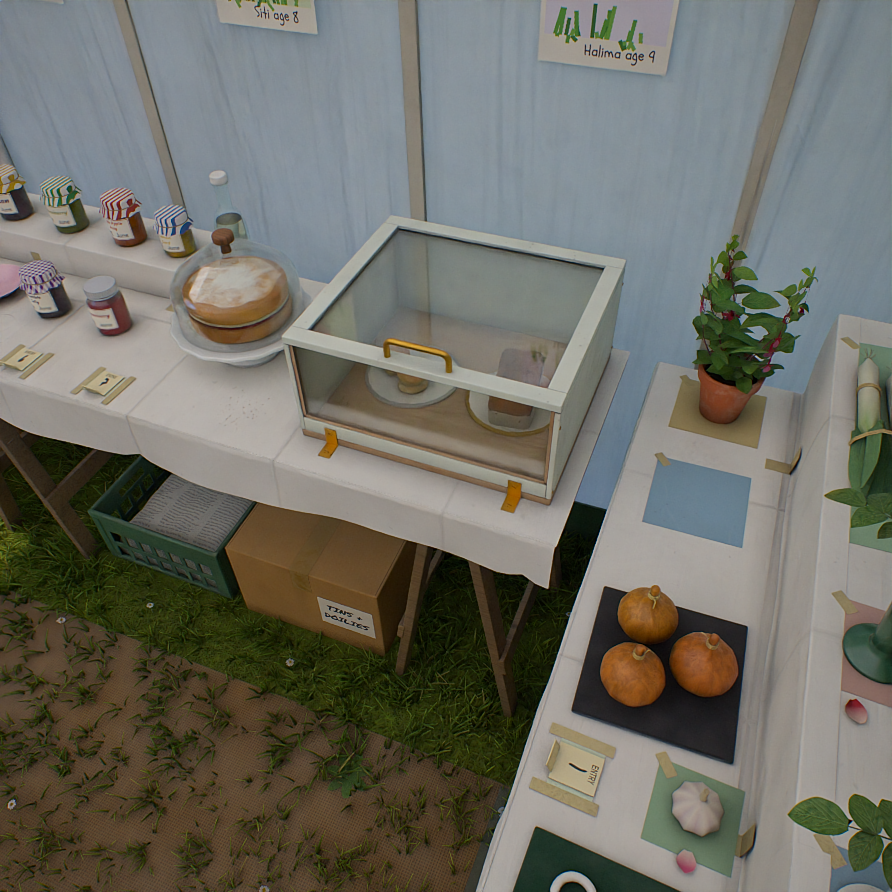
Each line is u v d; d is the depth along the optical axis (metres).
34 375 1.467
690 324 1.488
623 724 0.951
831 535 0.936
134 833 1.578
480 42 1.282
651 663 0.938
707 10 1.123
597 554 1.145
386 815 1.592
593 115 1.294
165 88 1.594
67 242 1.655
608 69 1.235
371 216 1.618
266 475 1.325
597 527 2.003
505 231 1.509
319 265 1.763
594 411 1.363
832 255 1.296
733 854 0.853
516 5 1.221
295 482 1.305
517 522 1.190
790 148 1.205
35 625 1.931
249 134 1.592
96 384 1.438
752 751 0.934
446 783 1.636
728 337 1.241
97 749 1.703
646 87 1.230
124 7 1.492
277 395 1.411
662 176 1.316
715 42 1.147
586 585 1.107
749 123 1.202
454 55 1.315
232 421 1.365
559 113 1.312
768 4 1.088
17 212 1.710
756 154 1.229
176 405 1.398
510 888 0.834
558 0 1.185
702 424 1.333
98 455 2.021
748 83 1.165
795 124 1.179
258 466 1.317
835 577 0.893
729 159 1.251
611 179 1.357
